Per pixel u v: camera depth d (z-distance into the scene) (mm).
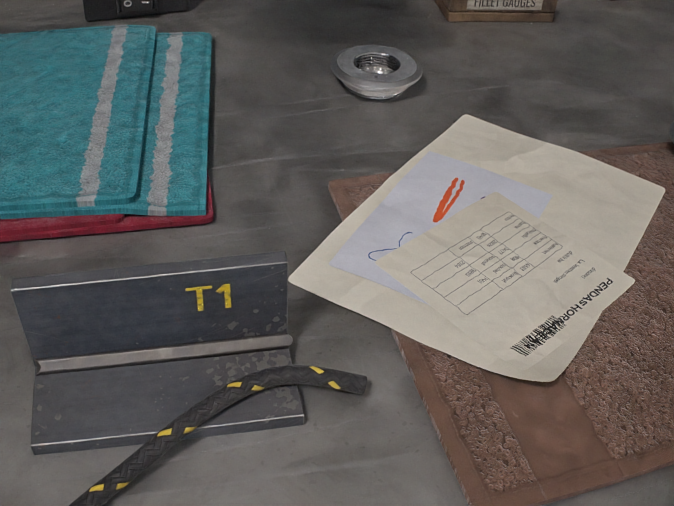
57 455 329
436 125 538
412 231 441
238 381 344
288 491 323
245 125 527
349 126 531
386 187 470
